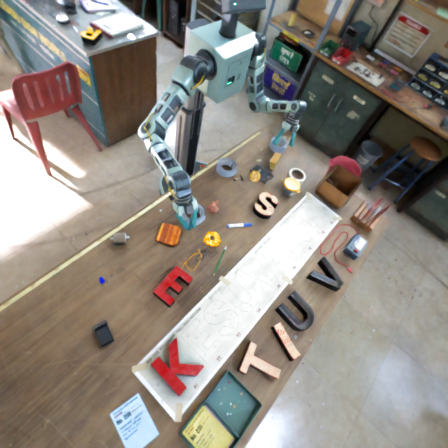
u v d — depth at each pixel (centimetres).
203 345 111.6
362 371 198.7
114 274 119.4
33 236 201.3
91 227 213.6
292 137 161.8
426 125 226.2
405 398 195.1
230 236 140.4
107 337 104.7
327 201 165.5
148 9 391.6
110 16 206.6
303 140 317.5
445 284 253.0
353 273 143.7
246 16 312.3
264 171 164.5
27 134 245.9
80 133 258.4
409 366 207.4
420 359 211.9
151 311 114.7
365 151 283.9
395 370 203.8
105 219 219.3
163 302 117.1
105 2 216.7
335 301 133.6
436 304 240.1
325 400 184.4
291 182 158.0
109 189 233.9
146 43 214.3
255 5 111.7
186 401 100.9
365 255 151.1
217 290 124.3
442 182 246.7
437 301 241.8
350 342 207.8
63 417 92.4
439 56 234.0
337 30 283.2
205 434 97.0
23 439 87.8
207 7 305.4
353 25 254.6
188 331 113.1
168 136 278.7
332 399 185.5
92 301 112.2
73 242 204.9
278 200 158.8
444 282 253.9
